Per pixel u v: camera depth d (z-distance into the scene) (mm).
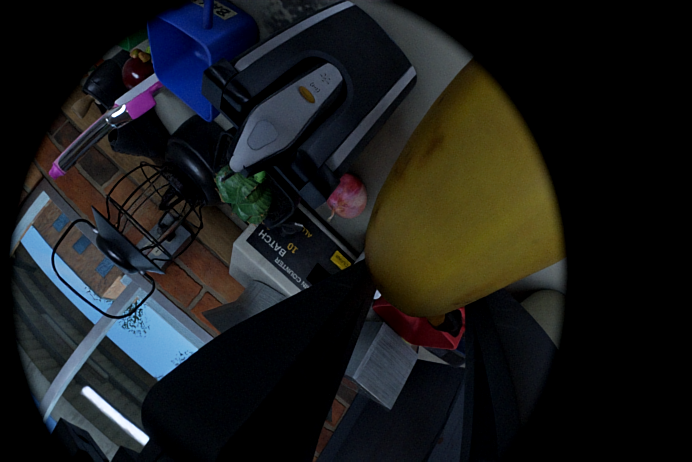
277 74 107
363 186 250
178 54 237
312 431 65
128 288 660
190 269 619
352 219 324
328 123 115
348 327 75
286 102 107
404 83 143
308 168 112
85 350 607
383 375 292
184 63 248
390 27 136
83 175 574
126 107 241
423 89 156
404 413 555
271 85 108
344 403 678
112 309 641
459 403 465
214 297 625
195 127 335
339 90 121
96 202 576
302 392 70
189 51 246
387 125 196
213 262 637
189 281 614
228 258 627
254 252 316
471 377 58
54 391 565
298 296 64
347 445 635
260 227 323
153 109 436
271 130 103
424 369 594
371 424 618
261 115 103
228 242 632
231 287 640
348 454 609
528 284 210
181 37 221
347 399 682
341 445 653
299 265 330
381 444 547
